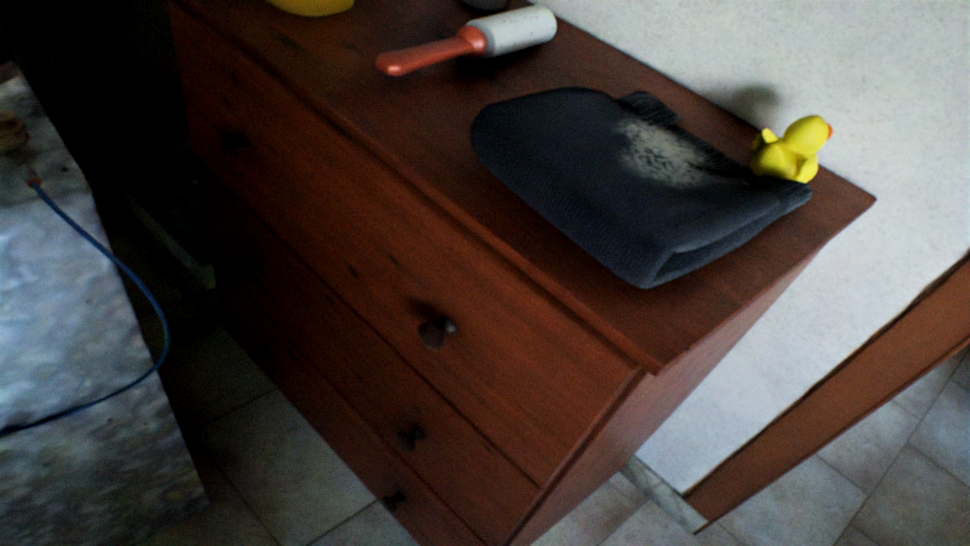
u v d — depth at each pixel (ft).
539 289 1.726
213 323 4.627
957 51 1.971
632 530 4.066
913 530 4.403
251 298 3.591
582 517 4.073
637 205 1.679
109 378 2.350
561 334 1.719
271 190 2.655
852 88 2.254
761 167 2.216
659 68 2.770
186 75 2.748
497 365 2.026
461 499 2.768
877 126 2.253
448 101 2.239
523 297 1.762
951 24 1.948
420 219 1.947
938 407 5.311
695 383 3.130
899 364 2.580
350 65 2.298
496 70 2.463
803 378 2.981
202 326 4.479
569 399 1.834
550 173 1.728
